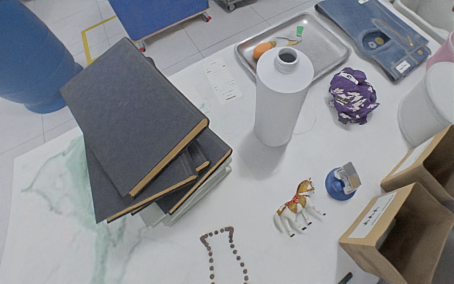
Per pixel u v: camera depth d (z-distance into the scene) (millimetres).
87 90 323
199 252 358
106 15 2009
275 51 346
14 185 402
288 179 446
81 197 394
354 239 319
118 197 265
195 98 544
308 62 341
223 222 391
